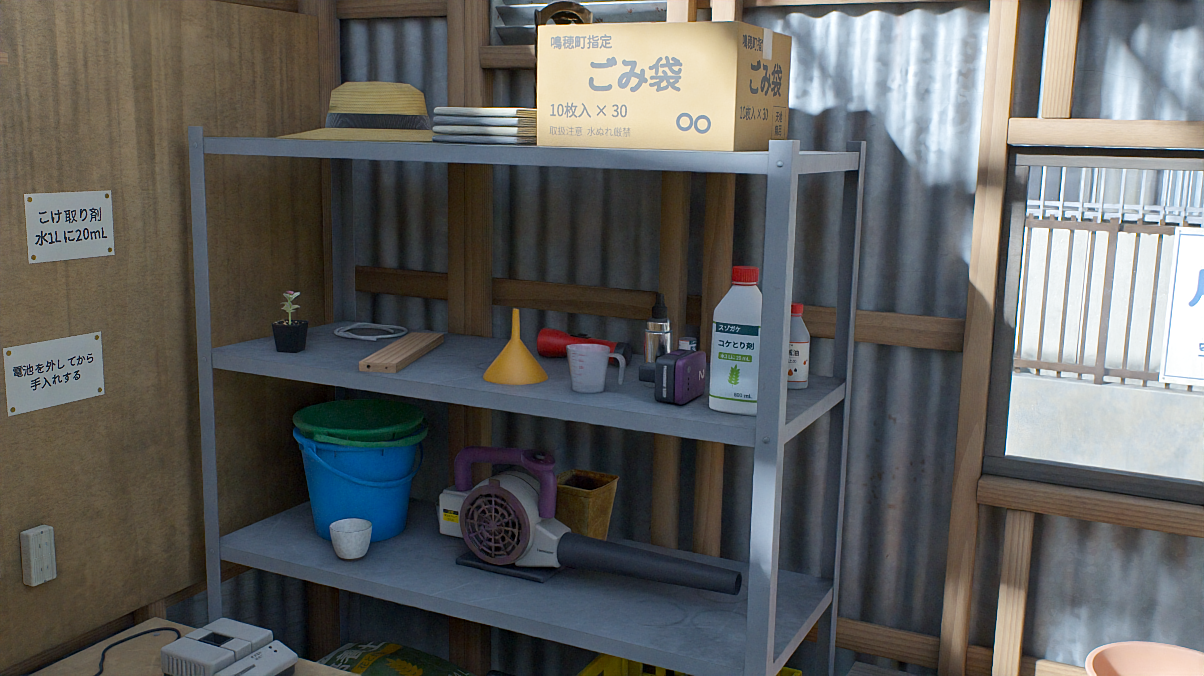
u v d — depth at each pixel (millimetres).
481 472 2560
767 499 1752
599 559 2102
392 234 2669
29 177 1948
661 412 1837
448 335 2481
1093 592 2073
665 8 2250
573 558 2125
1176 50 1894
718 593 2120
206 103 2287
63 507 2075
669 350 2004
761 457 1746
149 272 2199
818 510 2293
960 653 2128
